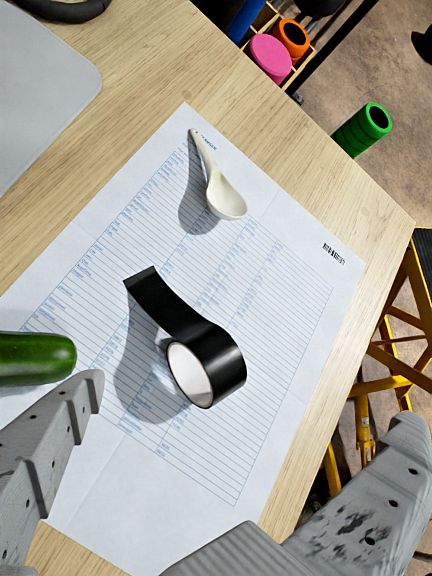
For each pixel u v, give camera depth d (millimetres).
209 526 379
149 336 405
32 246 382
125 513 353
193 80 523
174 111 496
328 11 1848
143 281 418
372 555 67
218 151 507
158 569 351
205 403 377
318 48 2207
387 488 80
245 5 1356
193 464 389
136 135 464
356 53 2349
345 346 507
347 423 1607
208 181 460
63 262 390
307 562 65
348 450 1574
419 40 2712
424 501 78
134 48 497
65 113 430
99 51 475
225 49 563
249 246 487
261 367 449
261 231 501
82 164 426
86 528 337
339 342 504
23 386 347
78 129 435
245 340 449
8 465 84
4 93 408
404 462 86
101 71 468
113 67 477
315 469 442
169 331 378
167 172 467
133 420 377
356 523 73
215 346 360
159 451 379
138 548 349
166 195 458
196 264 450
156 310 397
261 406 436
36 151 406
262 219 506
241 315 456
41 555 319
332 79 2182
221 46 562
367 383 1431
